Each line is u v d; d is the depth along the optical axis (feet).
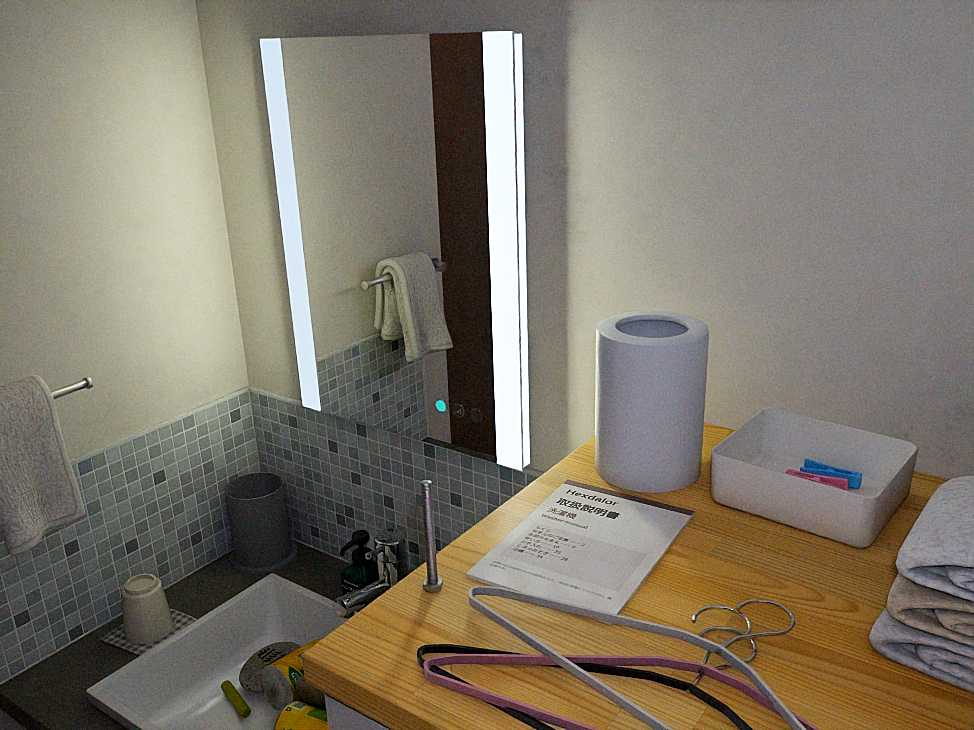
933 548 2.193
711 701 2.196
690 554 2.826
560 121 3.701
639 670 2.299
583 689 2.271
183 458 5.218
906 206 3.028
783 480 2.901
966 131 2.855
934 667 2.248
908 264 3.081
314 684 2.445
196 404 5.254
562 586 2.667
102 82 4.427
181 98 4.801
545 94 3.703
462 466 4.634
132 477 4.957
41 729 4.294
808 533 2.917
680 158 3.445
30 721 4.352
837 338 3.305
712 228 3.458
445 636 2.488
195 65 4.834
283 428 5.440
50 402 4.178
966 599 2.168
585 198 3.745
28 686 4.520
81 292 4.540
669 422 3.105
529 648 2.428
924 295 3.082
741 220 3.380
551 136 3.748
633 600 2.612
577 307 3.939
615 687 2.274
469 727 2.162
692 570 2.744
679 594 2.632
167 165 4.807
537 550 2.854
